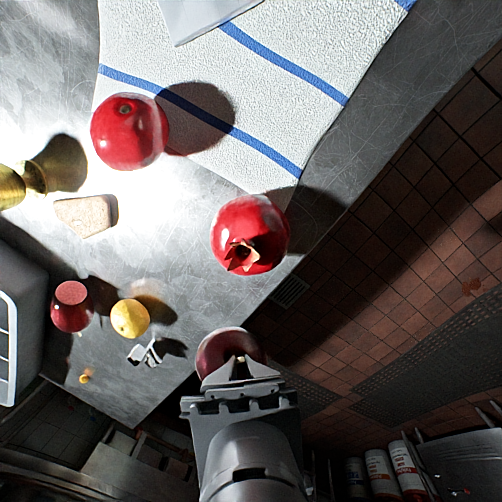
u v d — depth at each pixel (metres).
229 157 0.285
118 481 1.338
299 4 0.200
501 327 1.308
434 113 0.888
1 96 0.287
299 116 0.252
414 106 0.224
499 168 0.938
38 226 0.383
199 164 0.294
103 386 0.614
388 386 1.701
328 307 1.437
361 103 0.234
